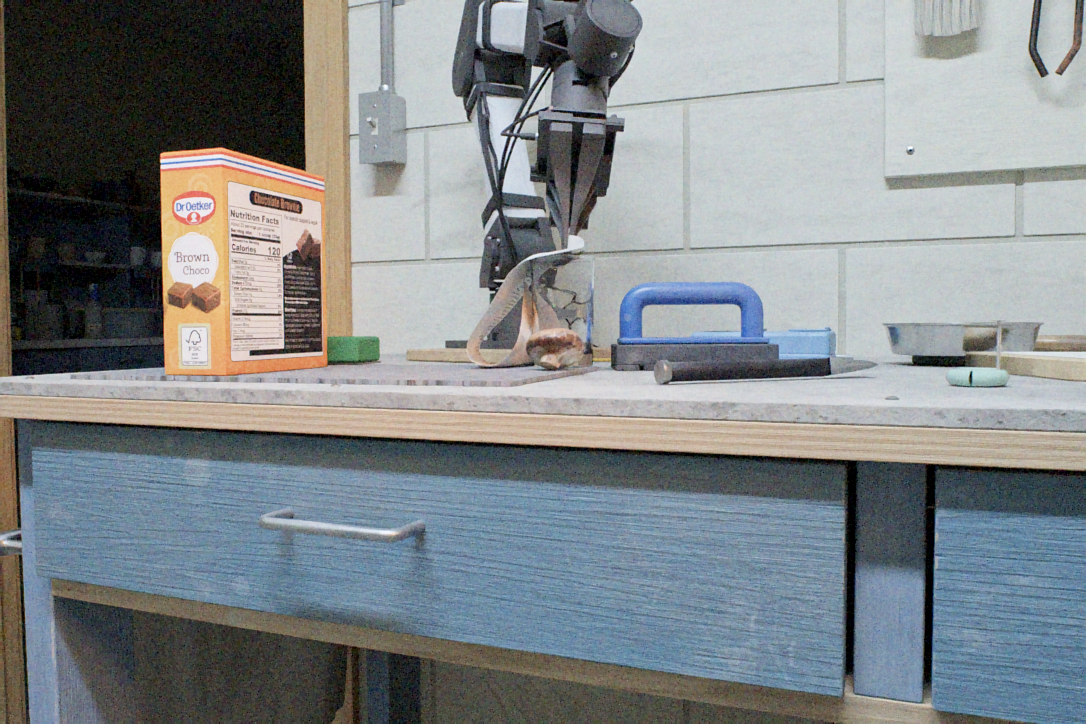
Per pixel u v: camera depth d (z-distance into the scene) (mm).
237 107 5518
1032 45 993
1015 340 828
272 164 767
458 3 1322
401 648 635
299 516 643
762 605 515
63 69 4386
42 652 784
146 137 4870
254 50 5142
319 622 662
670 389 592
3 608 1911
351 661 1422
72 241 4450
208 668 1027
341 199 1393
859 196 1114
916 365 892
